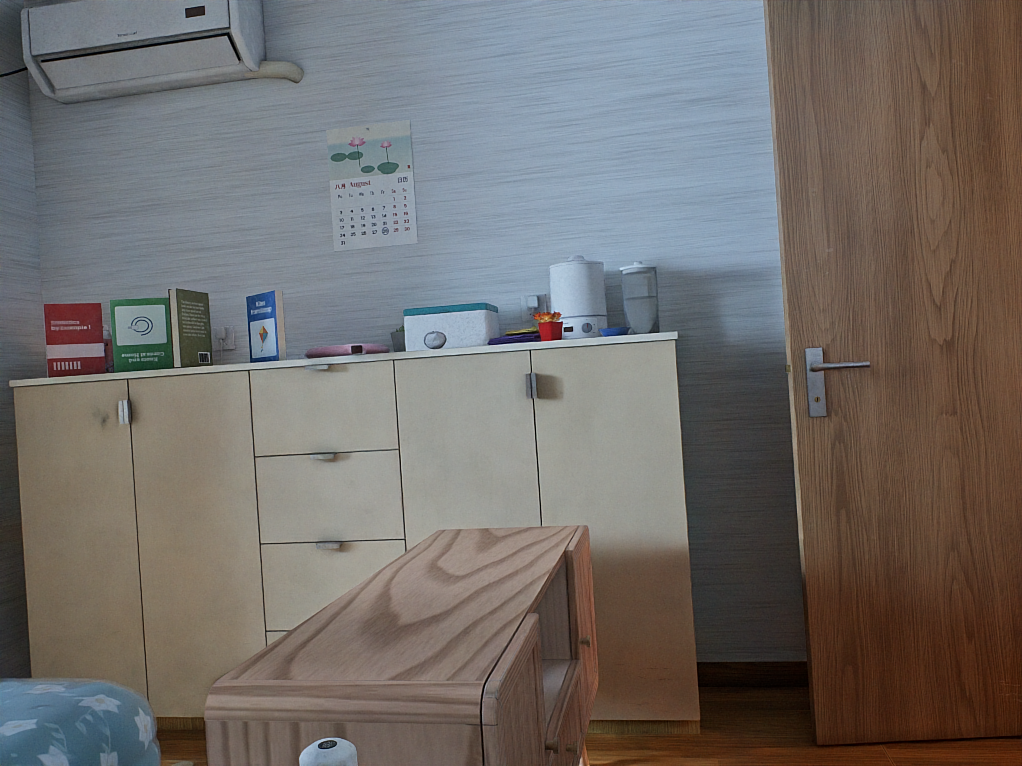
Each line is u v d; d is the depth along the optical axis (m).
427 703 1.074
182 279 3.012
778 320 2.655
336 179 2.903
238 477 2.527
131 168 3.043
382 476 2.448
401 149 2.861
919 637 2.207
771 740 2.284
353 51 2.893
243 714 1.116
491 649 1.220
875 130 2.212
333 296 2.913
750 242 2.668
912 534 2.207
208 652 2.548
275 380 2.503
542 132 2.781
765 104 2.656
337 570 2.474
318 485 2.482
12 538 2.893
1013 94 2.199
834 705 2.215
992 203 2.201
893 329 2.210
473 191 2.823
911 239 2.208
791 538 2.653
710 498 2.696
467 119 2.825
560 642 1.889
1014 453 2.198
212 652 2.546
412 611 1.455
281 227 2.944
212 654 2.546
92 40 2.845
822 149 2.217
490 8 2.808
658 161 2.716
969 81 2.203
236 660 2.533
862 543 2.212
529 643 1.295
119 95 3.032
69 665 2.631
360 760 1.085
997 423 2.200
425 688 1.091
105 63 2.884
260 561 2.517
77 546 2.623
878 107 2.212
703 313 2.695
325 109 2.912
